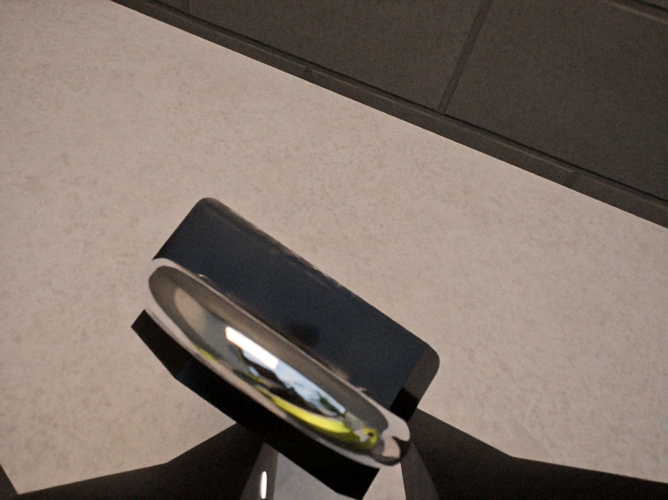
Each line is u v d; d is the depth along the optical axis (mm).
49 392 226
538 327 297
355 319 85
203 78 399
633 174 597
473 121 633
